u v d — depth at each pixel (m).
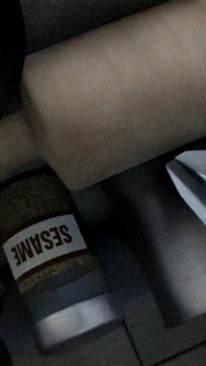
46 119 0.149
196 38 0.153
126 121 0.154
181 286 0.256
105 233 0.464
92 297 0.249
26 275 0.257
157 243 0.267
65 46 0.160
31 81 0.152
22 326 0.431
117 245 0.459
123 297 0.441
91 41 0.158
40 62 0.156
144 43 0.154
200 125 0.166
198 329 0.455
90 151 0.156
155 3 0.179
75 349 0.448
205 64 0.154
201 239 0.253
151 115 0.155
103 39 0.157
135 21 0.161
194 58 0.153
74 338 0.240
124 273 0.449
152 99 0.153
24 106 0.164
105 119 0.152
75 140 0.152
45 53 0.160
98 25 0.177
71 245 0.260
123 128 0.155
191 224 0.257
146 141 0.161
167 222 0.263
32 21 0.160
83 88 0.150
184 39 0.153
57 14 0.162
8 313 0.435
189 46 0.153
